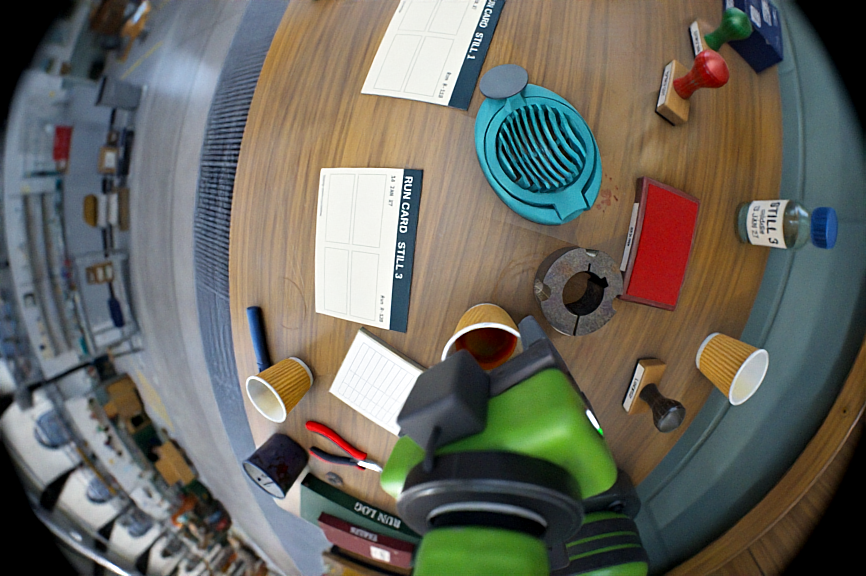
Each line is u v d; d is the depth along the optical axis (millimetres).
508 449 65
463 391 82
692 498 135
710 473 131
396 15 161
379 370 237
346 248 222
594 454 57
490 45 157
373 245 216
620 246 174
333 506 307
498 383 100
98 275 1617
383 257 216
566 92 155
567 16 133
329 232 222
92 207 1266
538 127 168
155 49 1207
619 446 212
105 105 1029
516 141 162
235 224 250
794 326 88
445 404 77
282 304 256
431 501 60
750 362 119
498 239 195
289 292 250
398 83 179
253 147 223
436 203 199
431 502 61
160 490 3719
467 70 166
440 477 59
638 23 115
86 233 1773
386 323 230
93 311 2066
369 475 300
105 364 3906
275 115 209
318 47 183
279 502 432
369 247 217
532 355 99
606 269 152
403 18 161
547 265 170
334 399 272
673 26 102
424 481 61
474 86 168
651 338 182
